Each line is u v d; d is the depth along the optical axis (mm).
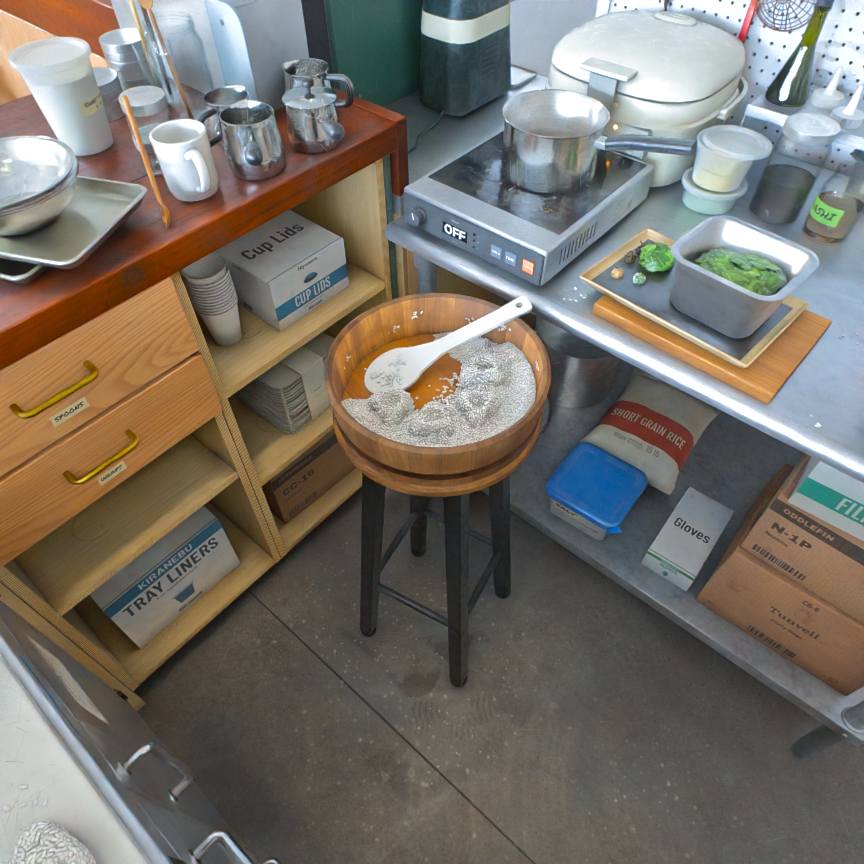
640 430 1614
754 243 970
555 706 1512
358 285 1390
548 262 1028
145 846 581
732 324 928
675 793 1393
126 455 1058
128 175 1035
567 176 1087
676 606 1406
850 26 1164
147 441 1078
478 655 1591
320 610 1671
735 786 1401
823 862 1311
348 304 1349
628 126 1176
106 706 1031
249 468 1365
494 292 1109
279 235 1305
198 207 972
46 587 1179
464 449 856
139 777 811
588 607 1669
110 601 1343
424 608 1389
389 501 1885
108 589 1361
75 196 952
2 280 861
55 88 984
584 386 1706
